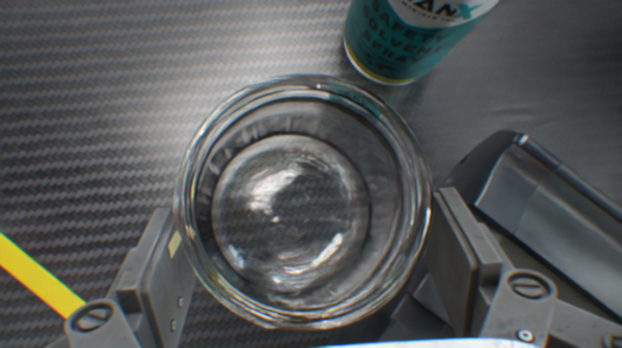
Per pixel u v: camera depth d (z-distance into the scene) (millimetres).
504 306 100
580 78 287
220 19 270
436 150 272
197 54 266
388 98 274
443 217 133
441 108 276
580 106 285
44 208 247
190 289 149
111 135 256
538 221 192
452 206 133
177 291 135
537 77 285
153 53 264
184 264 144
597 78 288
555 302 108
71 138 253
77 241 247
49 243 245
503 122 279
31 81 255
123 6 266
